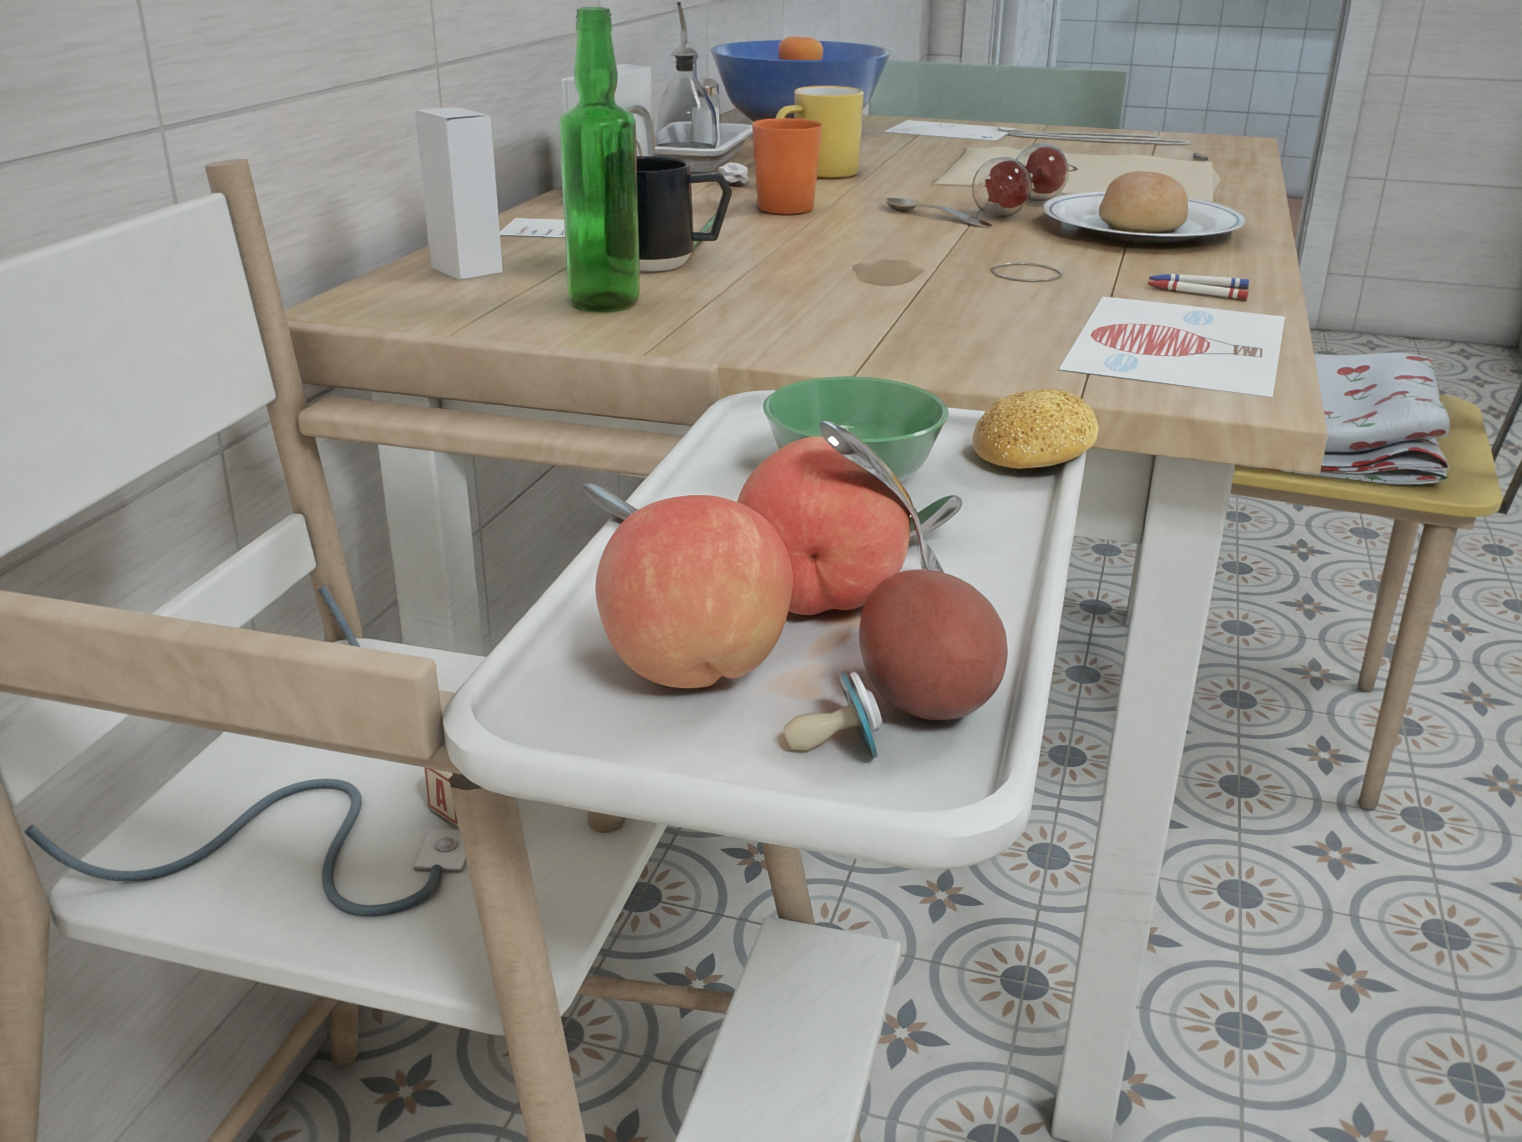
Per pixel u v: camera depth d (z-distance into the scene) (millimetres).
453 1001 685
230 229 871
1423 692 2012
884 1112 1316
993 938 1535
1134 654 1044
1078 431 781
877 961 1020
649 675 565
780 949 1031
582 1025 1412
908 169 1666
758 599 547
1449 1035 1412
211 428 860
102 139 931
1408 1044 1400
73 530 959
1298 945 1529
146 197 979
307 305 1115
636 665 561
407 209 1310
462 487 1219
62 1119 1033
